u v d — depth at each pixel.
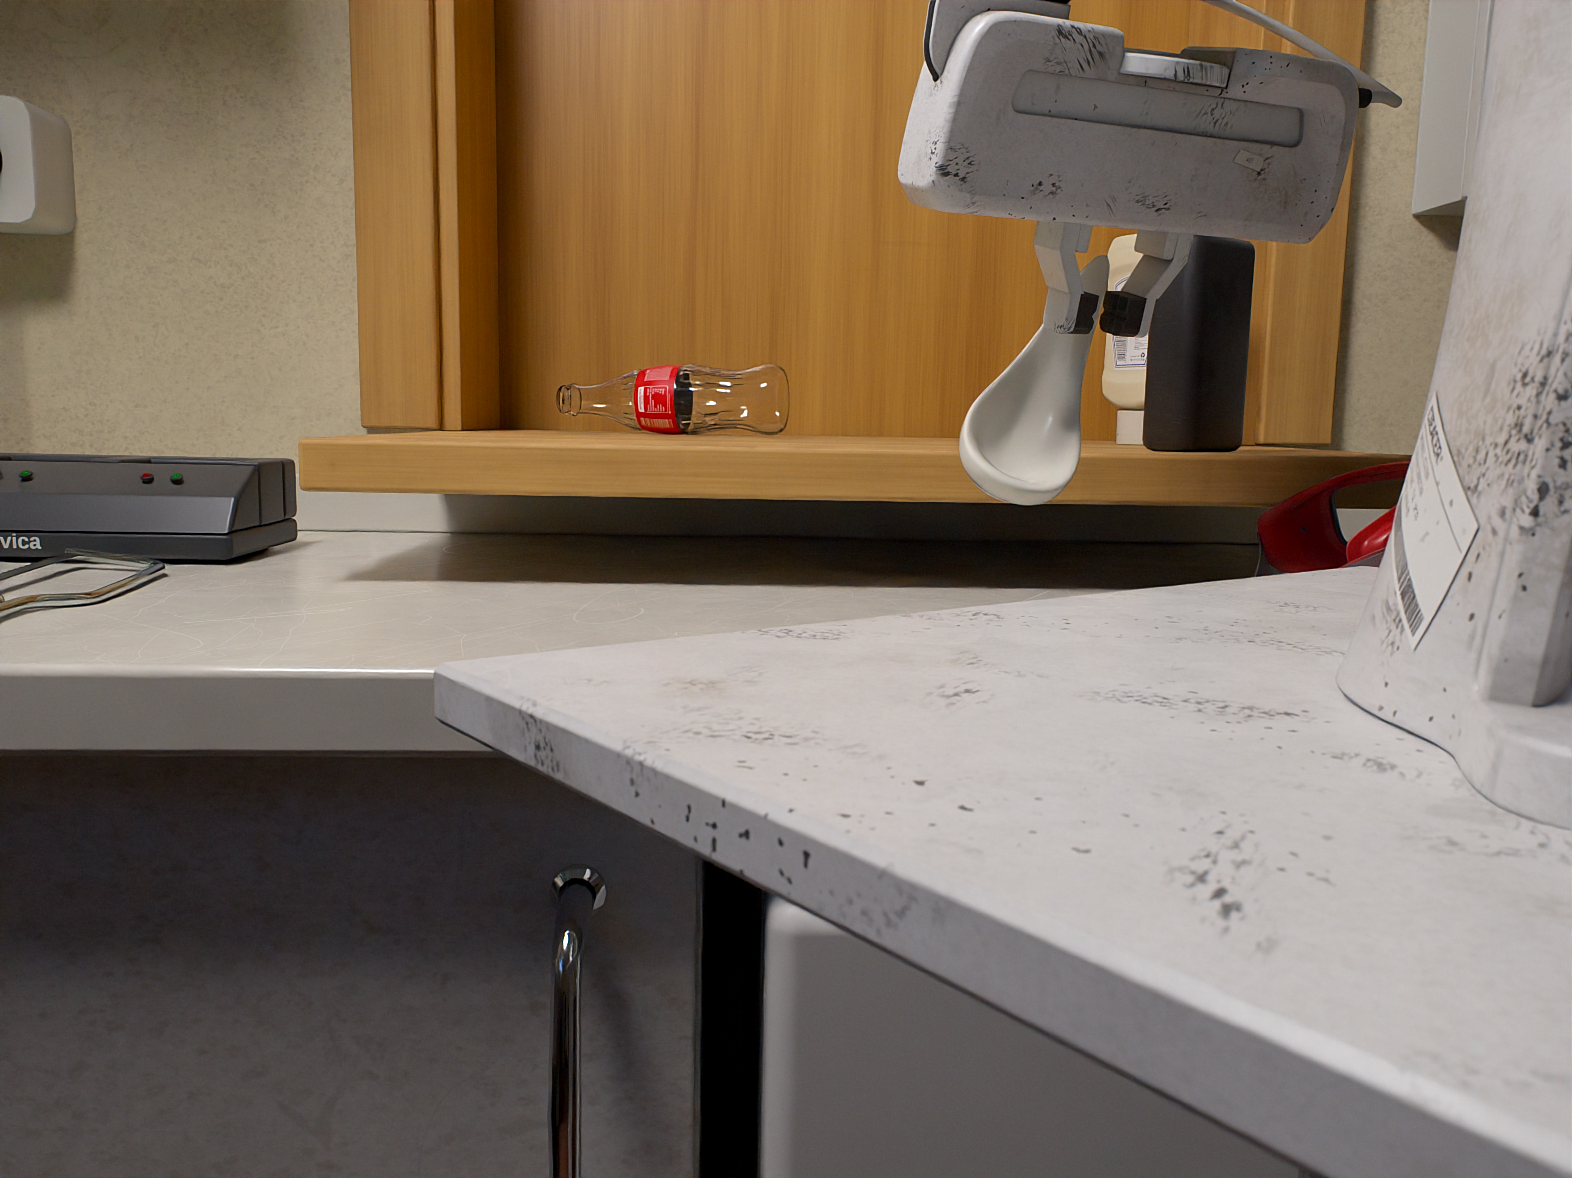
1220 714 0.213
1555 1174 0.087
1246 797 0.166
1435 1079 0.095
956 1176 0.465
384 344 0.888
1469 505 0.193
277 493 0.762
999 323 1.077
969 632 0.290
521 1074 0.477
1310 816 0.158
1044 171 0.504
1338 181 0.555
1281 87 0.523
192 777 0.456
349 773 0.459
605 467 0.623
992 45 0.476
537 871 0.467
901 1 1.040
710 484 0.627
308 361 0.900
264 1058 0.471
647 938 0.472
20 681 0.424
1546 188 0.186
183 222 0.884
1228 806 0.161
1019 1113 0.463
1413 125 0.919
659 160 1.046
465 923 0.468
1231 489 0.641
